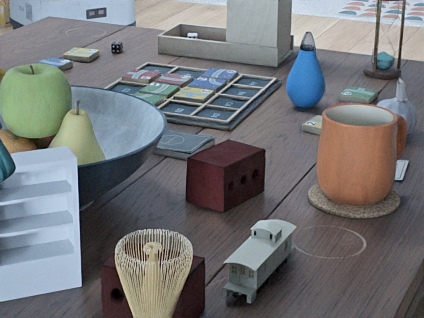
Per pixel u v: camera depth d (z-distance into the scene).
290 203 1.079
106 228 1.015
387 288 0.906
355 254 0.968
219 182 1.043
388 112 1.069
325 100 1.415
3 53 1.622
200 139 1.232
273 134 1.281
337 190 1.051
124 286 0.730
